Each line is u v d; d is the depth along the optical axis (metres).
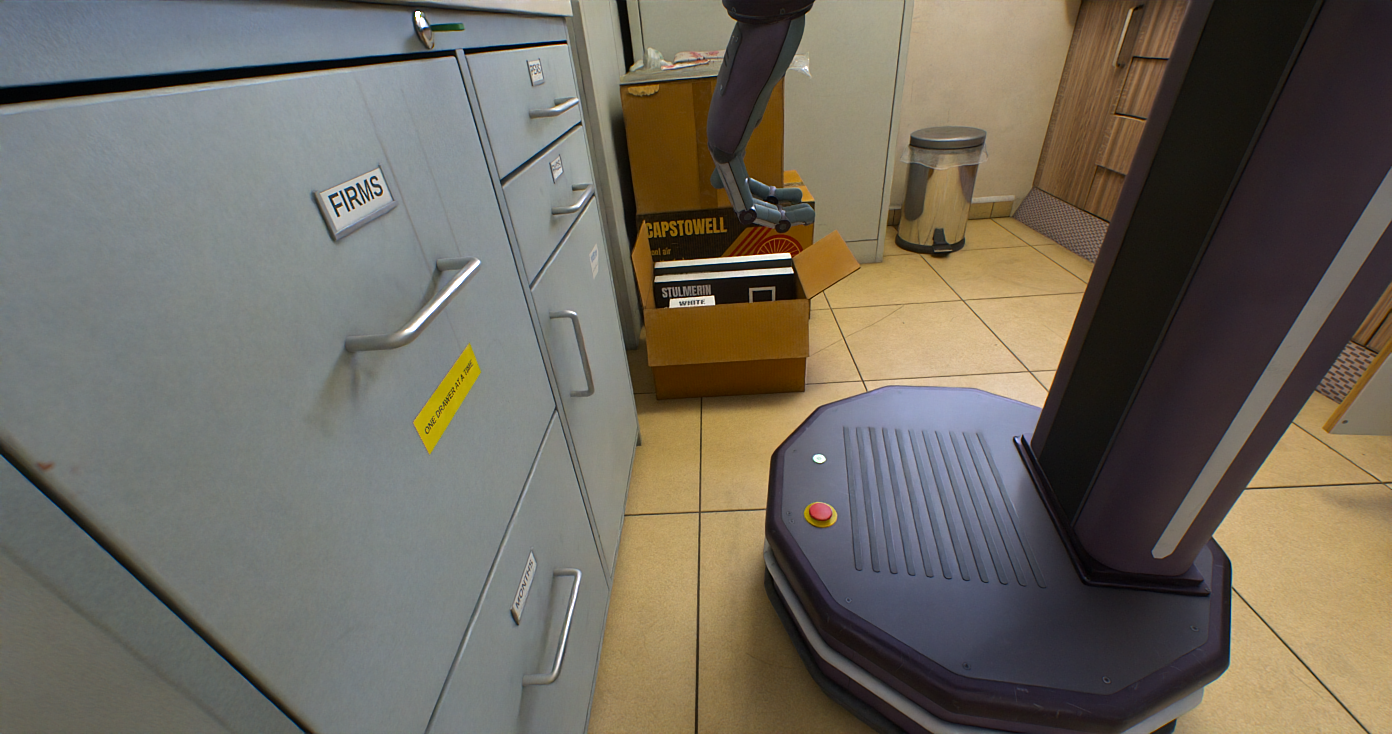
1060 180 2.215
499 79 0.564
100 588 0.186
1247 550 0.949
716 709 0.799
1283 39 0.410
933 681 0.574
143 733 0.233
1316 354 0.456
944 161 2.001
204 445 0.226
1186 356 0.504
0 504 0.162
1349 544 0.942
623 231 1.604
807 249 1.520
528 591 0.558
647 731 0.781
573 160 0.841
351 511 0.310
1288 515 1.003
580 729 0.712
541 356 0.644
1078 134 2.090
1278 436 0.509
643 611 0.944
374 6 0.359
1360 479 1.059
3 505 0.163
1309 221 0.406
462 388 0.447
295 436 0.273
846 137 1.907
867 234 2.105
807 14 1.704
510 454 0.537
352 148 0.329
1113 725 0.534
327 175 0.306
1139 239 0.577
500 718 0.483
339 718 0.292
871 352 1.602
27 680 0.208
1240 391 0.487
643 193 1.574
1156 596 0.628
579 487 0.776
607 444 0.961
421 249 0.398
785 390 1.457
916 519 0.750
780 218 0.436
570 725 0.673
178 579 0.212
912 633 0.615
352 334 0.319
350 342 0.312
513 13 0.627
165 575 0.207
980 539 0.715
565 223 0.777
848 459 0.862
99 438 0.188
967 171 2.022
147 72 0.212
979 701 0.556
